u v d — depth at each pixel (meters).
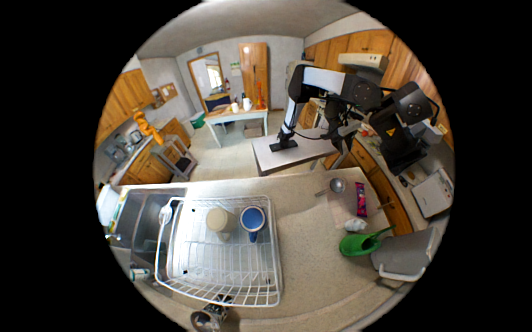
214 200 0.400
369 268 0.203
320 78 0.197
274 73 2.246
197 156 1.853
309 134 0.753
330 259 0.258
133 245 0.171
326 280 0.211
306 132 0.770
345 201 0.397
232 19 0.569
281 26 0.925
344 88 0.153
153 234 0.329
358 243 0.214
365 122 1.040
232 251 0.262
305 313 0.140
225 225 0.238
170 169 1.334
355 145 0.866
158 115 1.308
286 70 2.115
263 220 0.250
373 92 0.102
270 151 0.617
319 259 0.263
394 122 0.101
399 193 0.411
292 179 0.475
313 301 0.168
